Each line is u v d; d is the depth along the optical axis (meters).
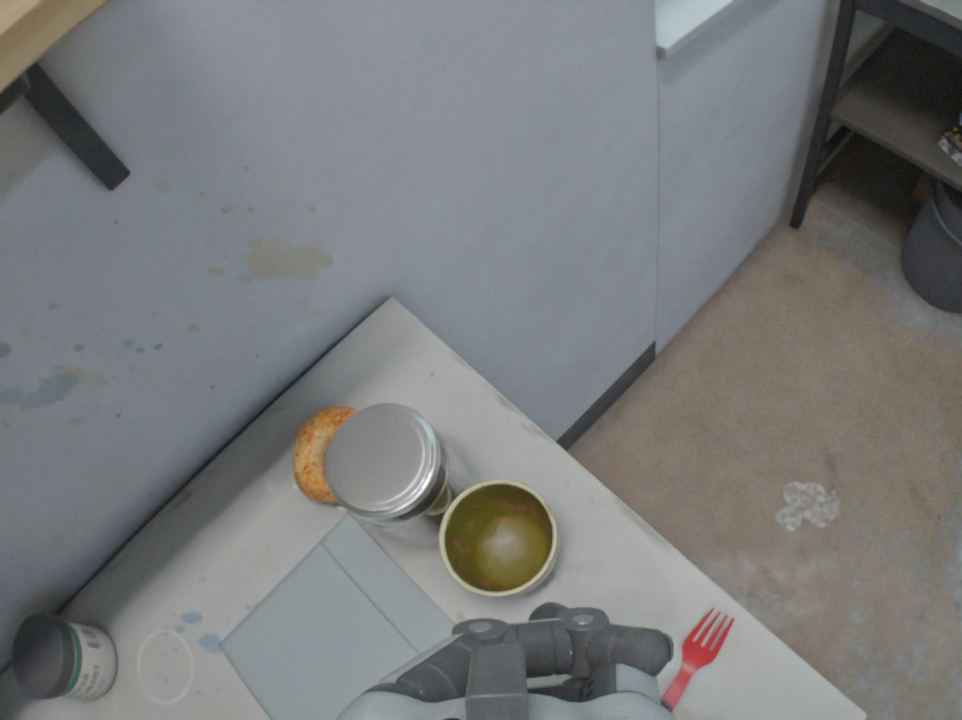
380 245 0.599
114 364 0.453
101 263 0.395
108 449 0.495
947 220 1.147
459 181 0.621
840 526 1.165
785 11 0.882
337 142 0.486
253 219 0.475
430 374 0.583
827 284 1.455
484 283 0.767
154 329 0.465
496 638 0.211
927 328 1.323
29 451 0.429
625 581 0.449
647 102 0.769
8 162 0.302
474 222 0.680
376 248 0.598
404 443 0.408
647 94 0.758
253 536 0.539
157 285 0.443
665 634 0.208
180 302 0.469
